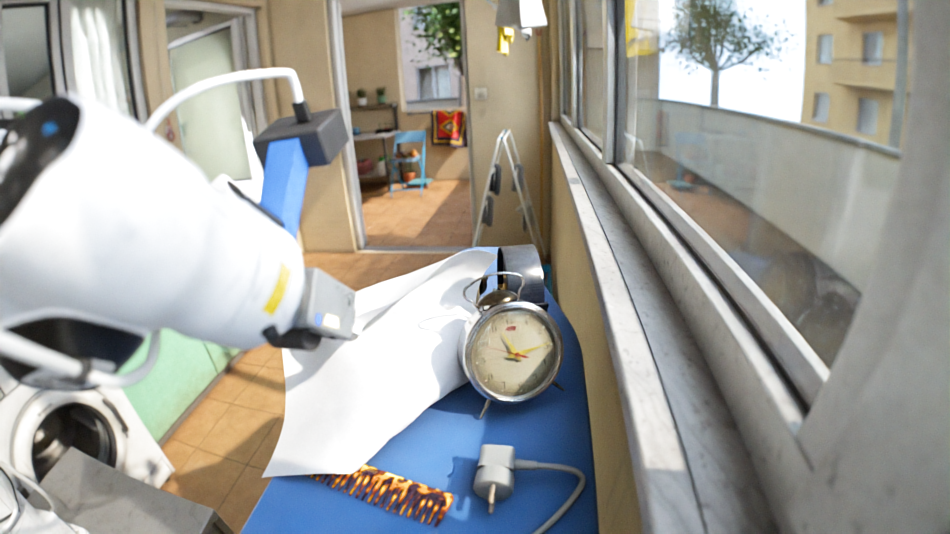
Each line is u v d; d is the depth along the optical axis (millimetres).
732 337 277
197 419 1503
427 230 3618
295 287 227
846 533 98
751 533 172
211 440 1399
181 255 140
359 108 4946
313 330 276
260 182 2905
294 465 371
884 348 116
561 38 2183
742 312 295
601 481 528
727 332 286
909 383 86
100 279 110
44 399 679
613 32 751
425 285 585
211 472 1246
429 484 363
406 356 459
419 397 430
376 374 442
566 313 1379
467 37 2392
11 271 82
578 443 400
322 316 273
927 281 82
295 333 275
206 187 159
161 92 1641
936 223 77
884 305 118
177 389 1412
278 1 2383
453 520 324
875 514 86
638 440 258
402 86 5048
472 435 422
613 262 527
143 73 1505
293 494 344
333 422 408
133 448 1017
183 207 139
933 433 69
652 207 578
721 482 211
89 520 380
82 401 814
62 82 1058
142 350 1239
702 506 199
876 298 124
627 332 379
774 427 200
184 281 146
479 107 2595
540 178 2683
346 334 310
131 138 115
